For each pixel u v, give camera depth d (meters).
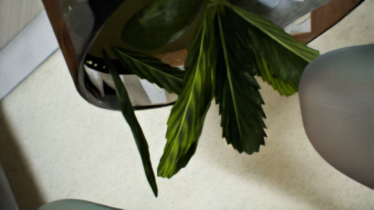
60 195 2.033
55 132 2.043
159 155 1.892
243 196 1.785
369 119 0.143
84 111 1.999
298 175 1.723
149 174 0.222
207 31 0.219
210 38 0.218
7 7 1.976
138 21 0.223
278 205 1.744
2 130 2.129
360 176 0.151
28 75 2.081
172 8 0.222
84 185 1.997
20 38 2.086
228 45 0.219
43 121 2.062
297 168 1.724
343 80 0.148
